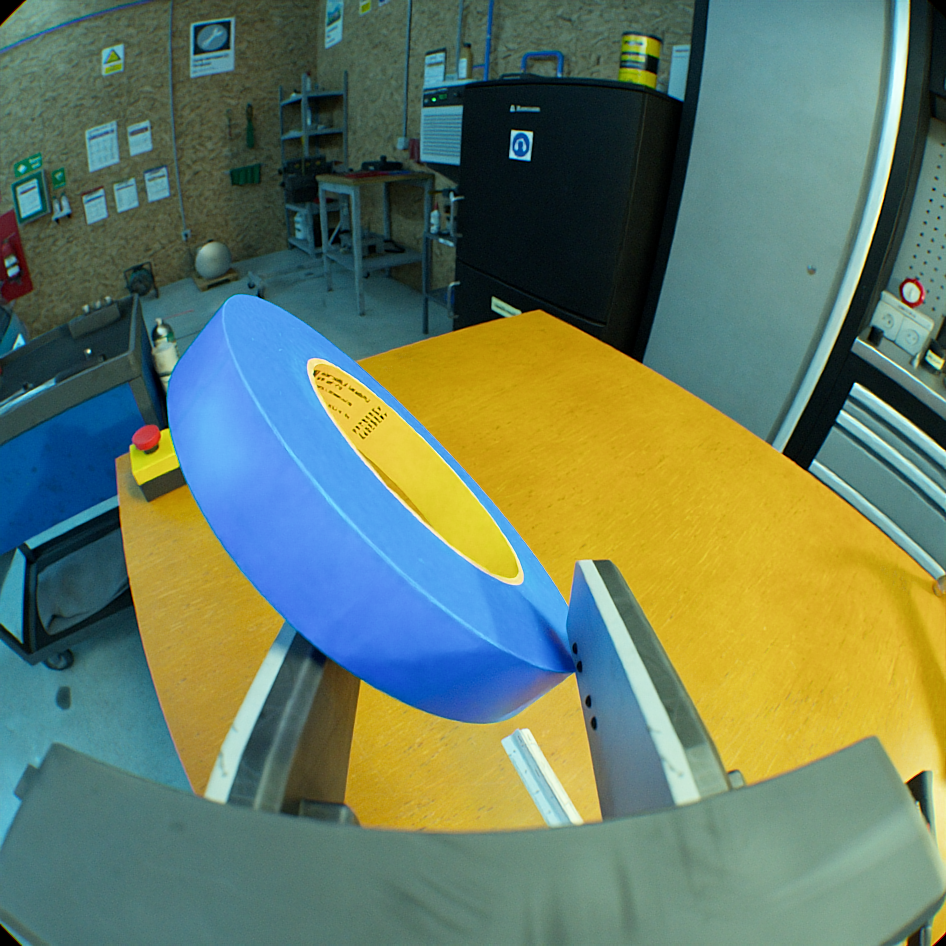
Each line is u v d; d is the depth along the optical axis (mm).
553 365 789
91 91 1800
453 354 796
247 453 58
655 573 469
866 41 349
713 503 554
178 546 451
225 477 59
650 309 1219
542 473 578
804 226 741
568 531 509
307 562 58
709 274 1014
